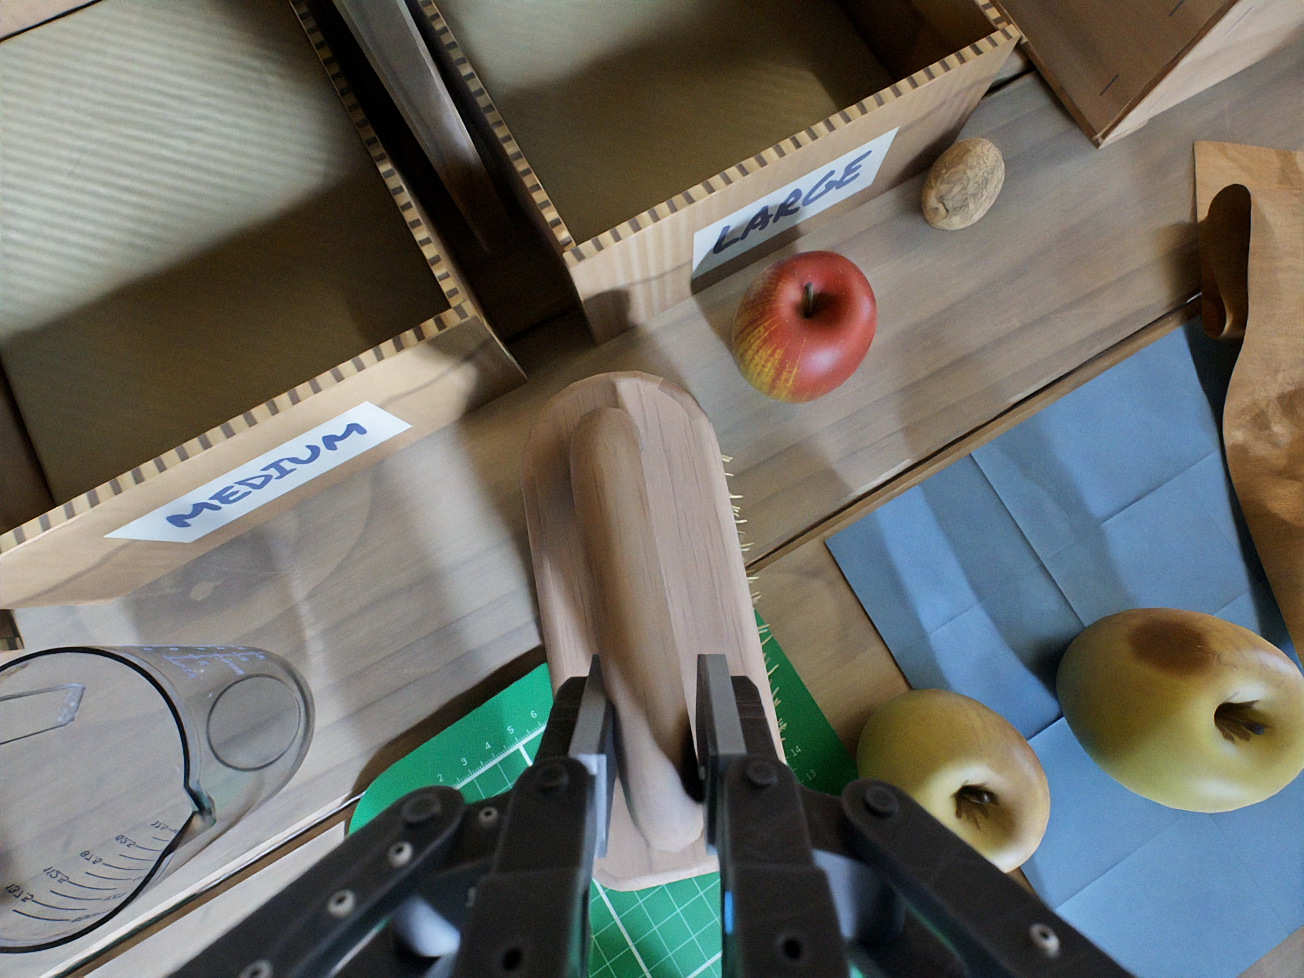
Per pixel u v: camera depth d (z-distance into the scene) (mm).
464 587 211
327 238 215
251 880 192
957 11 200
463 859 78
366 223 217
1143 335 239
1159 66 211
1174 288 241
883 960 80
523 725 200
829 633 212
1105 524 221
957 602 214
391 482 217
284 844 206
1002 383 231
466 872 77
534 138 225
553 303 232
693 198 176
